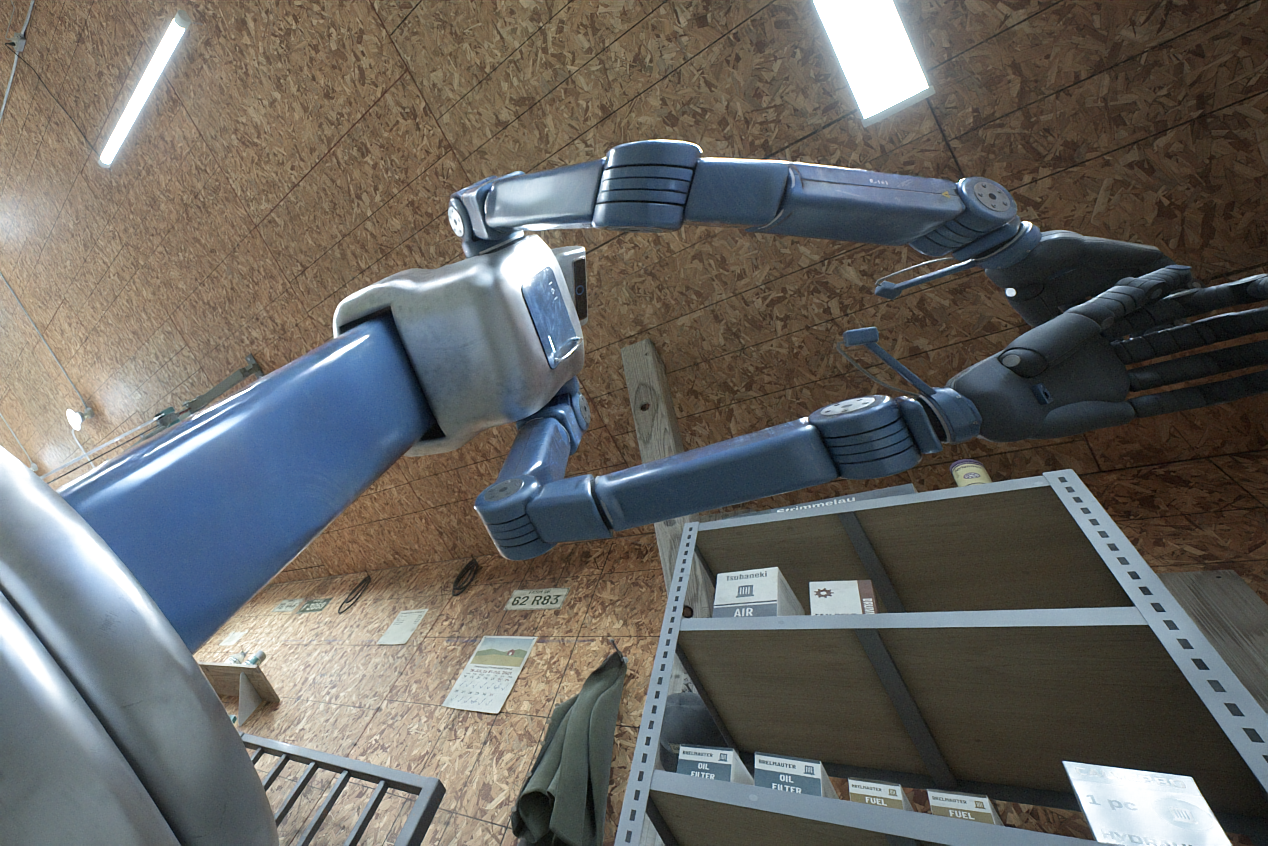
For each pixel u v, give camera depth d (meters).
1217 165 1.289
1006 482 1.119
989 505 1.151
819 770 0.890
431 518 3.314
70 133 3.790
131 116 3.133
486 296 0.972
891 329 1.744
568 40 1.917
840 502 1.407
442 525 3.285
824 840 0.823
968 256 0.738
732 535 1.488
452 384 1.060
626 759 1.587
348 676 2.789
